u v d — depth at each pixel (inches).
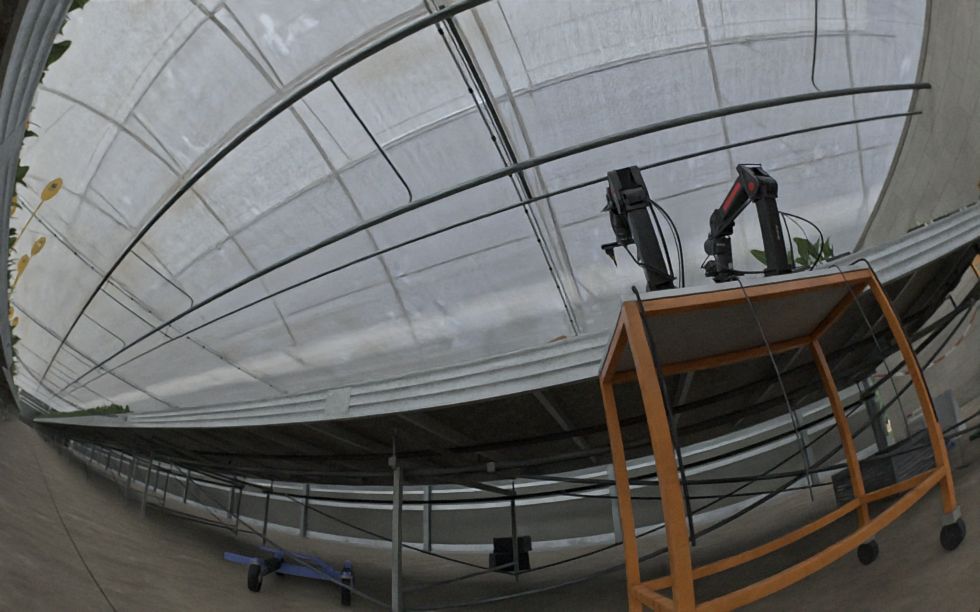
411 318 176.66
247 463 108.07
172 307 163.26
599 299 170.08
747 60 74.98
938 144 54.55
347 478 107.04
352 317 174.59
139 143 83.91
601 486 78.16
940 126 50.15
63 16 7.36
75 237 110.08
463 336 192.62
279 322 176.76
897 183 87.45
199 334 187.48
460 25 74.72
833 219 124.15
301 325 180.07
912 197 79.50
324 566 57.53
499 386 40.81
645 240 32.89
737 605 11.72
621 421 56.10
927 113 54.88
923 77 49.10
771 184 30.79
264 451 81.09
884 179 99.69
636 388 50.72
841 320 39.56
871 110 75.61
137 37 56.22
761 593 11.66
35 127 59.17
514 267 148.44
